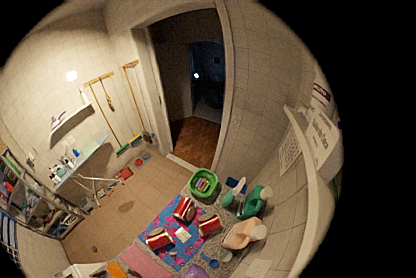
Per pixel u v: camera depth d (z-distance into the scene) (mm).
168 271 331
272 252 110
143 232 513
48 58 332
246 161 839
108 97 1244
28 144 596
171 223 530
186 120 2834
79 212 1404
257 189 350
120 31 592
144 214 1396
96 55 804
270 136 521
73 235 1158
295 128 87
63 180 935
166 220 544
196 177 657
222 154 1033
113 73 1131
